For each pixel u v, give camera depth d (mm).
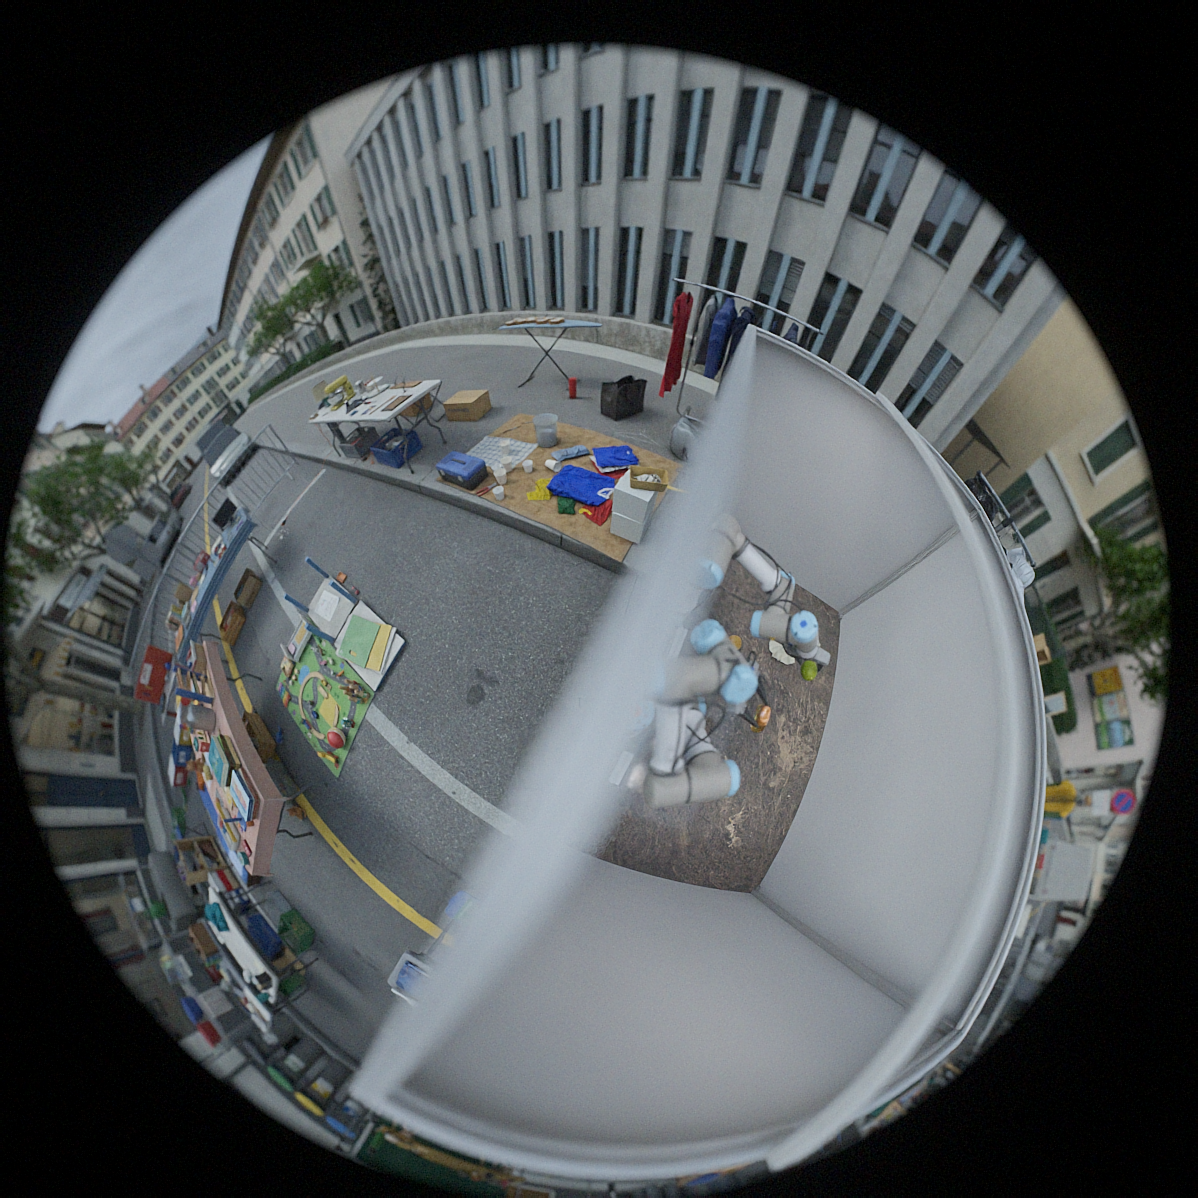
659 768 459
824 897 365
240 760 719
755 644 970
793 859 595
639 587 89
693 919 432
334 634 1732
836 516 688
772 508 839
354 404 1645
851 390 337
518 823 65
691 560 92
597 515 1931
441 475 2044
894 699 534
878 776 467
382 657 1658
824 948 221
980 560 102
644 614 86
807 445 564
